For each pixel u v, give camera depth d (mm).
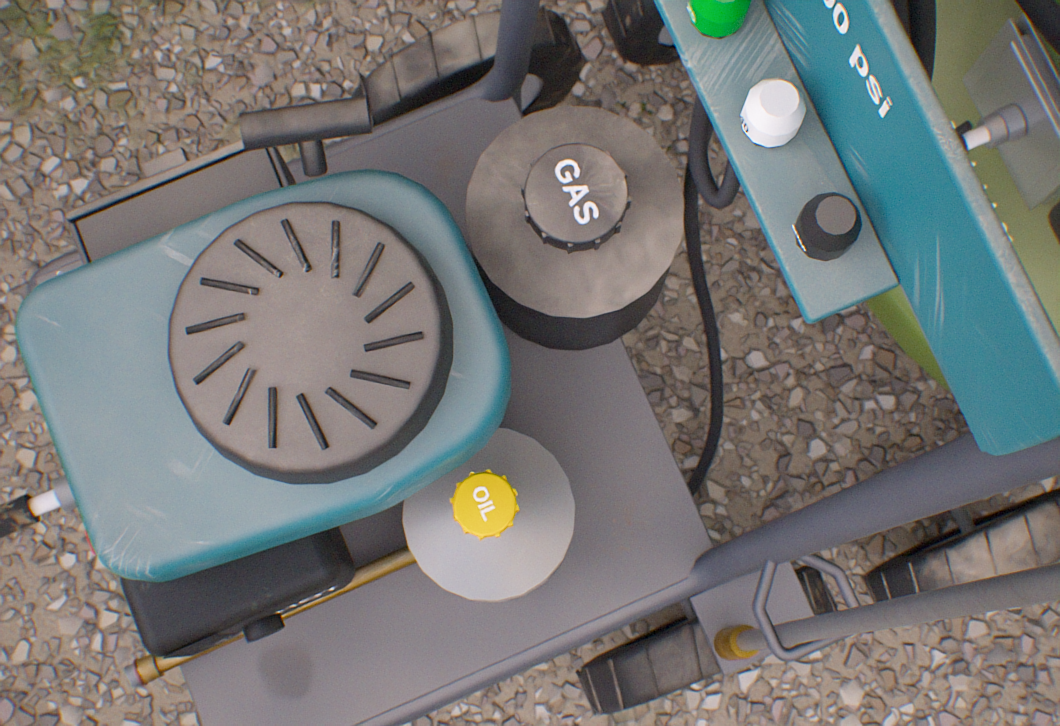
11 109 1262
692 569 975
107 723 1168
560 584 974
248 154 905
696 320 1227
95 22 1276
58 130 1255
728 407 1213
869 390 1215
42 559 1191
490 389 812
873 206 504
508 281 888
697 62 522
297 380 782
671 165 903
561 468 917
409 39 1273
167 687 1173
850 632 712
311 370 783
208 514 798
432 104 1043
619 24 1151
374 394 782
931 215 456
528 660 970
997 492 520
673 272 1234
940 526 1195
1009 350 439
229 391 782
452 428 806
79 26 1276
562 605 971
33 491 1202
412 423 786
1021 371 437
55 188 1249
